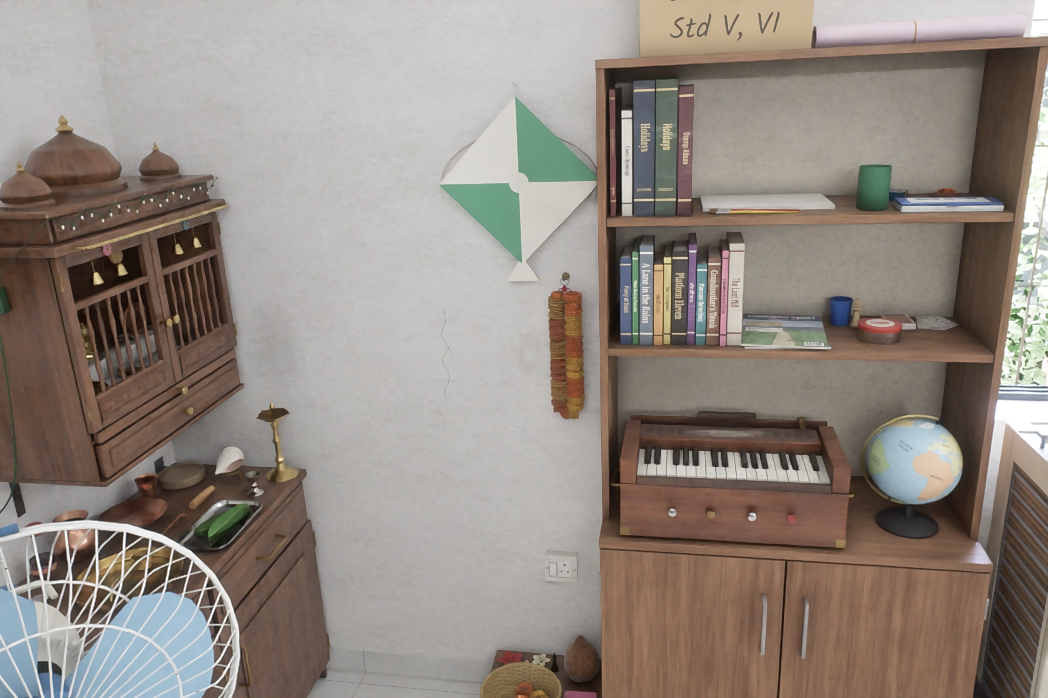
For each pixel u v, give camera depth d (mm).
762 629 1912
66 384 1775
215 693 2013
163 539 959
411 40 2063
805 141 1962
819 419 2168
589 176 2062
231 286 2369
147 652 985
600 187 1794
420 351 2326
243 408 2491
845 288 2052
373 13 2059
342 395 2416
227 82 2183
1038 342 8199
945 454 1821
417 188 2179
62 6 2102
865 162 1953
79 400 1783
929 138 1912
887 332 1843
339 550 2591
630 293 1894
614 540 1950
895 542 1891
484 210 2138
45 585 956
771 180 2004
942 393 2089
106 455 1844
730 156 2003
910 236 1986
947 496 2048
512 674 2399
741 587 1925
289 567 2386
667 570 1947
